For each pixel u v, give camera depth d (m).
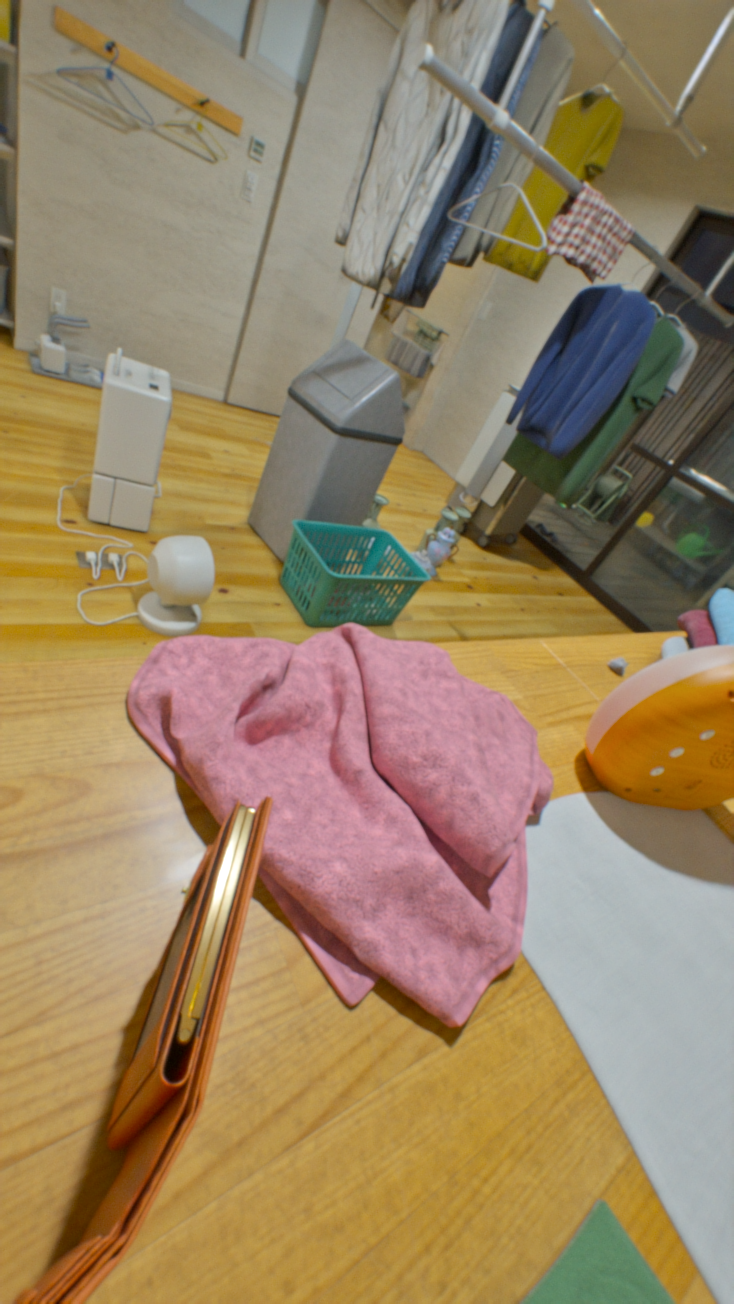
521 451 2.135
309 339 3.483
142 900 0.245
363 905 0.263
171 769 0.303
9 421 2.234
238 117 2.593
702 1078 0.285
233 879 0.165
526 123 1.538
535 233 1.891
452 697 0.381
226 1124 0.198
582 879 0.362
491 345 4.016
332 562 2.192
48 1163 0.174
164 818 0.279
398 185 1.594
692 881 0.405
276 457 2.131
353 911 0.258
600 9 2.249
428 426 4.498
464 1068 0.244
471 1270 0.193
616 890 0.366
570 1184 0.226
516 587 3.063
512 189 1.589
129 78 2.356
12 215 2.754
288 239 3.027
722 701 0.375
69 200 2.546
